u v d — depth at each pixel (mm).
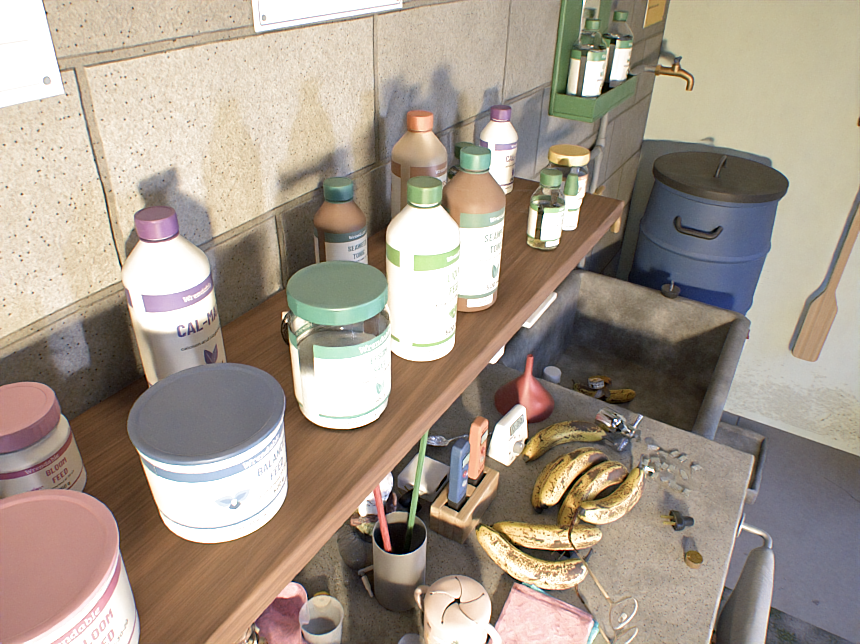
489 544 948
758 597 961
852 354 2271
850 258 2141
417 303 641
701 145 2236
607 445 1211
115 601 370
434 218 614
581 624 880
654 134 2303
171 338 562
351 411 573
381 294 541
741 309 2009
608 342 1974
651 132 2305
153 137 586
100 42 516
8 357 527
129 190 581
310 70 738
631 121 2102
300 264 827
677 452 1192
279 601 914
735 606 986
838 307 2228
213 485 445
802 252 2213
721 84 2119
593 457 1094
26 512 388
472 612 823
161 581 450
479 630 812
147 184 595
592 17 1447
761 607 949
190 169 633
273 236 767
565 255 903
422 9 894
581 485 1046
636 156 2313
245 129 680
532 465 1162
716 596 940
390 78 878
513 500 1091
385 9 815
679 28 2111
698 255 1895
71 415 596
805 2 1901
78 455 511
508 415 1149
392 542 938
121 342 622
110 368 619
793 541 2072
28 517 385
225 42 624
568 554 989
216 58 620
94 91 525
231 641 436
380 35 831
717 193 1794
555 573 932
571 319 1967
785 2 1927
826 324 2197
